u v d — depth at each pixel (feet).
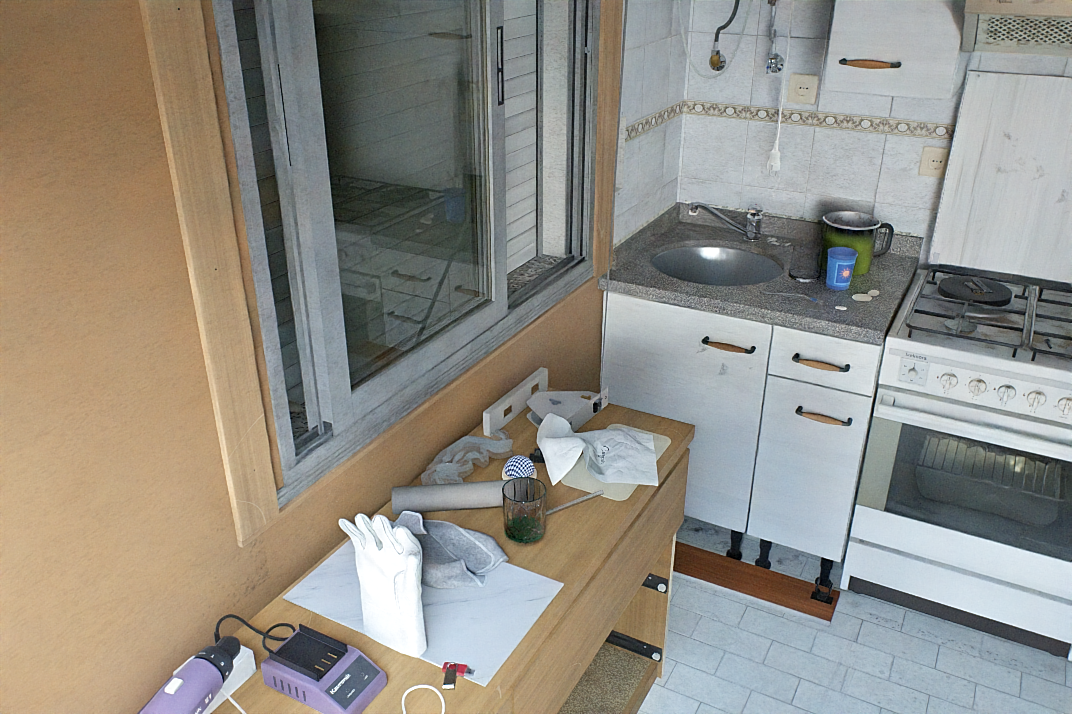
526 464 5.896
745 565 8.897
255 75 4.812
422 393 5.964
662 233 9.288
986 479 8.394
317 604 4.868
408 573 4.251
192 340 4.148
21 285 3.362
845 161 8.668
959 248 8.306
